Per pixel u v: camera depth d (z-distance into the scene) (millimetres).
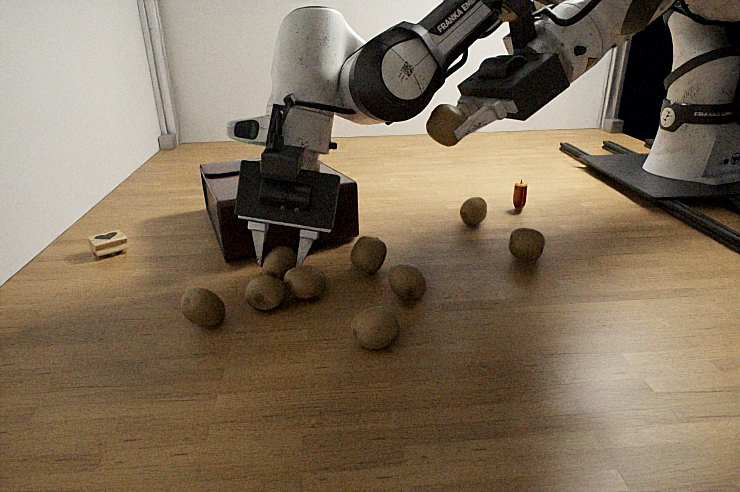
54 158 860
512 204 968
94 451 435
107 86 1085
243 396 495
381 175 1152
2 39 737
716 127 962
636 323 598
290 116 637
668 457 420
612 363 532
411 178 1128
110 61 1107
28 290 693
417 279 636
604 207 946
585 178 1108
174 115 1416
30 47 806
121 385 512
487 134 1512
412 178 1128
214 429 456
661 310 623
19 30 779
